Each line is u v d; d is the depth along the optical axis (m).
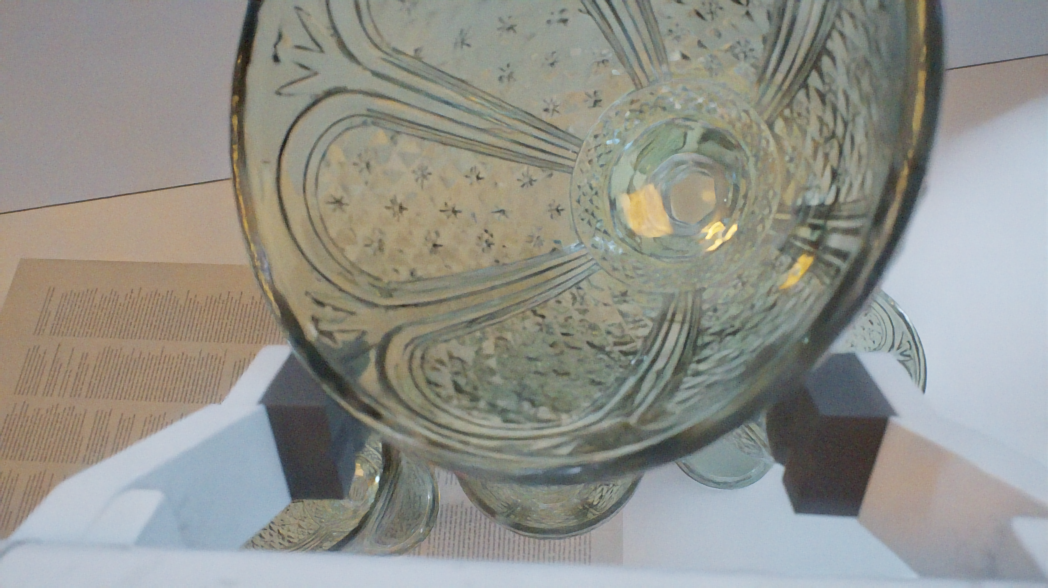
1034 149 0.499
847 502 0.089
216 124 0.476
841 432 0.083
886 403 0.083
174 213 0.528
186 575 0.054
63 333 0.496
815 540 0.411
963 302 0.460
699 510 0.422
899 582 0.052
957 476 0.074
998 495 0.071
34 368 0.487
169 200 0.533
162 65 0.418
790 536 0.413
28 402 0.478
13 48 0.391
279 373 0.095
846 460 0.085
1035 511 0.067
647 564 0.412
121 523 0.069
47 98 0.431
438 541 0.425
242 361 0.478
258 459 0.090
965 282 0.465
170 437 0.082
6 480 0.458
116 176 0.515
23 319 0.502
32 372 0.486
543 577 0.053
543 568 0.054
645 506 0.425
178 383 0.475
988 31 0.494
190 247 0.516
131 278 0.509
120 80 0.425
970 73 0.528
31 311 0.504
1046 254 0.469
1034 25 0.495
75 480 0.075
